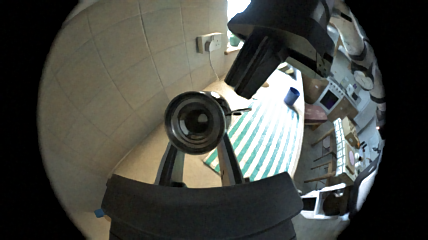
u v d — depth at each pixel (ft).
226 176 0.172
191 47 1.184
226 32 1.502
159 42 0.806
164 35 0.793
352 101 2.047
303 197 0.857
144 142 1.239
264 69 0.241
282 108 1.555
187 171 1.030
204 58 1.512
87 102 0.436
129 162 1.032
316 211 0.423
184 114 0.258
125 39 0.501
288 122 1.369
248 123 1.391
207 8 0.884
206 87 1.928
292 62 0.219
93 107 0.514
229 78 0.313
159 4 0.479
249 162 1.060
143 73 0.874
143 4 0.370
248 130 1.322
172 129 0.250
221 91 1.844
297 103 1.658
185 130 0.262
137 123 1.105
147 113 1.183
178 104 0.243
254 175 0.959
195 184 0.940
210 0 0.797
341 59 2.035
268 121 1.399
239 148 1.174
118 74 0.638
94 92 0.479
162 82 1.152
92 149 0.572
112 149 0.857
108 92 0.621
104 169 0.760
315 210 0.435
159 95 1.217
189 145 0.250
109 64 0.506
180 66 1.241
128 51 0.601
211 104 0.232
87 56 0.266
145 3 0.375
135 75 0.806
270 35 0.175
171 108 0.233
